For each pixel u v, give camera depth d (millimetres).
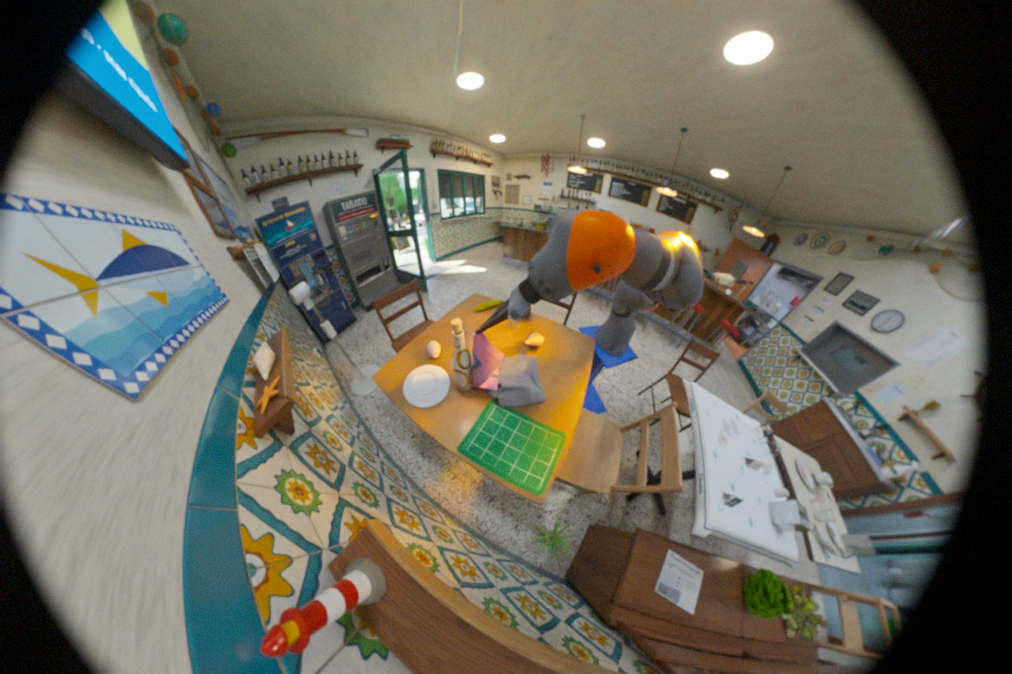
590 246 197
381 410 1273
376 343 1847
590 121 1043
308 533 111
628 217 2678
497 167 3404
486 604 163
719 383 1115
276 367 282
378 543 136
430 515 569
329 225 1401
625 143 1239
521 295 327
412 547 275
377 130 1134
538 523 693
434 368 678
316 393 660
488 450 463
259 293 488
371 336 1938
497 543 621
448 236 3535
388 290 2494
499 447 469
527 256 3150
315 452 323
